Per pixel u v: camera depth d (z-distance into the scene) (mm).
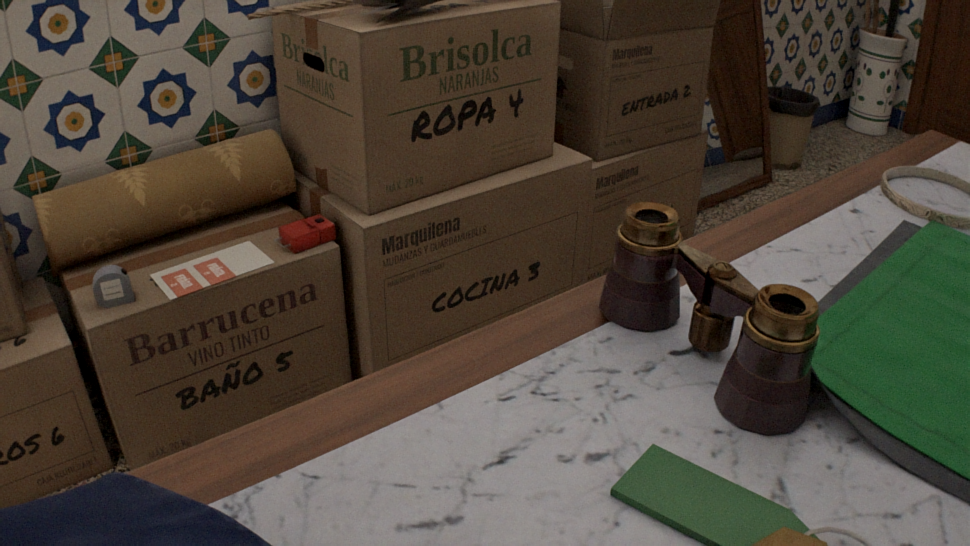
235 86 1585
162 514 180
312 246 1458
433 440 214
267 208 1615
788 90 2811
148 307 1270
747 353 212
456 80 1476
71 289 1314
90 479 1372
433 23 1384
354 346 1630
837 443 211
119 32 1380
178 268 1384
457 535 184
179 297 1301
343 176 1496
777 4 2689
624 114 1836
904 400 223
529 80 1605
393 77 1375
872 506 188
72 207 1329
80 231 1335
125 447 1343
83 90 1382
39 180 1396
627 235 254
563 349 253
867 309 270
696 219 2396
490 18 1467
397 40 1348
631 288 258
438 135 1499
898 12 3043
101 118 1429
